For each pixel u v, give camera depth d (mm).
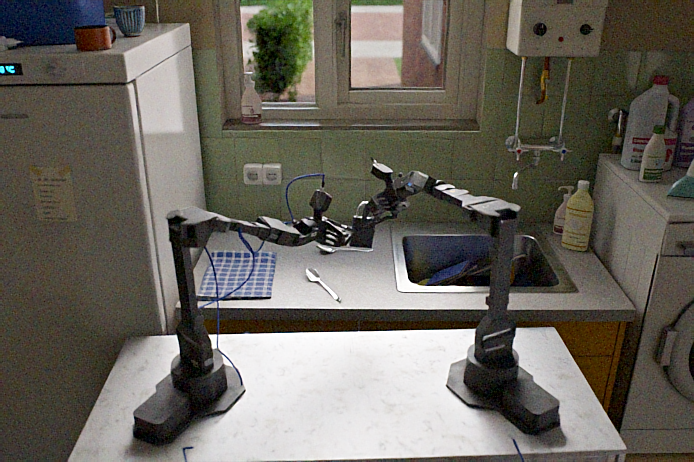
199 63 2145
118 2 2073
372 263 2054
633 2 2041
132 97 1539
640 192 1864
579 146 2236
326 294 1874
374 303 1826
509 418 1423
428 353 1668
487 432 1395
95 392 1873
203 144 2260
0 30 1601
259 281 1934
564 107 2129
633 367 1902
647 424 1978
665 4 2042
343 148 2256
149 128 1669
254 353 1672
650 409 1954
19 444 1964
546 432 1392
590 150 2241
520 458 1340
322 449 1351
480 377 1483
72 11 1597
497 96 2171
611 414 2063
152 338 1735
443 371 1597
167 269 1837
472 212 1413
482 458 1336
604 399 1963
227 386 1523
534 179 2289
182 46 1978
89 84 1520
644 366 1889
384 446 1358
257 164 2269
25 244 1679
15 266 1707
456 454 1335
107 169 1590
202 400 1472
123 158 1577
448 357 1652
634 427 1983
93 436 1385
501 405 1463
